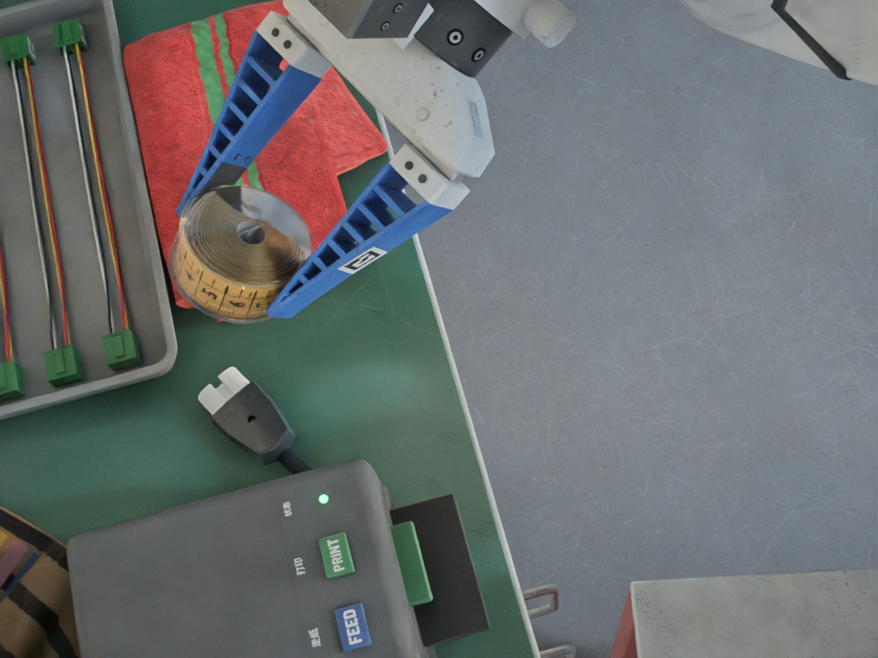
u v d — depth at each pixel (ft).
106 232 3.111
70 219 3.138
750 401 5.967
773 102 6.616
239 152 1.989
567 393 6.088
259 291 1.930
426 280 2.975
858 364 5.980
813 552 5.647
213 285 1.924
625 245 6.375
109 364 2.905
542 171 6.606
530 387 6.122
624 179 6.531
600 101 6.740
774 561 5.651
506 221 6.509
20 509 2.849
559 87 6.806
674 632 2.997
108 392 2.943
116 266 3.057
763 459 5.846
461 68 1.815
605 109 6.716
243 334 2.964
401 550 2.358
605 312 6.238
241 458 2.838
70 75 3.285
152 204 3.040
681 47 6.821
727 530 5.731
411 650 2.184
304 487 2.314
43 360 2.985
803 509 5.731
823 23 1.844
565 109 6.745
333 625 2.204
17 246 3.123
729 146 6.539
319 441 2.833
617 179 6.535
